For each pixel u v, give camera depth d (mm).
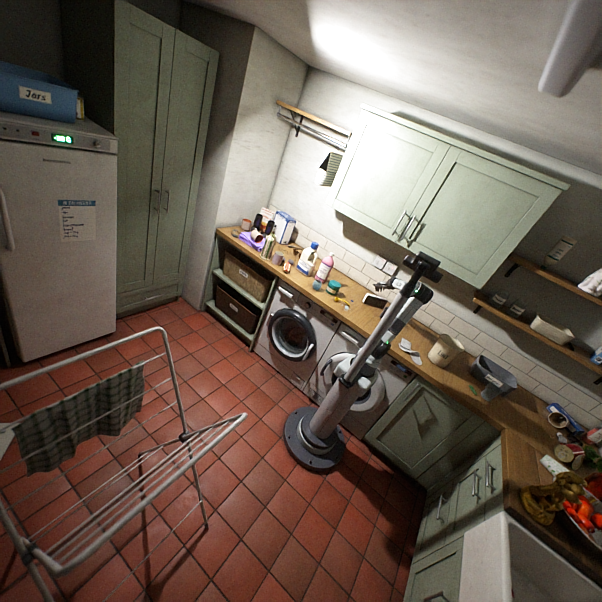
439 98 1458
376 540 1730
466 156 1575
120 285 2154
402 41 968
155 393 1970
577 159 1437
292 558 1514
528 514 1182
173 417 1882
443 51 905
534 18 574
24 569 1169
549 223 1708
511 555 1221
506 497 1233
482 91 1096
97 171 1500
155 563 1317
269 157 2381
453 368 1904
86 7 1392
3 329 1780
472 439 1733
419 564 1528
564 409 1940
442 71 1076
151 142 1759
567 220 1662
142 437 1720
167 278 2489
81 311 1881
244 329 2636
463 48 827
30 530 1260
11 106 1200
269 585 1397
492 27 666
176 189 2077
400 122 1680
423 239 1823
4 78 1138
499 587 976
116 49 1384
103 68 1458
